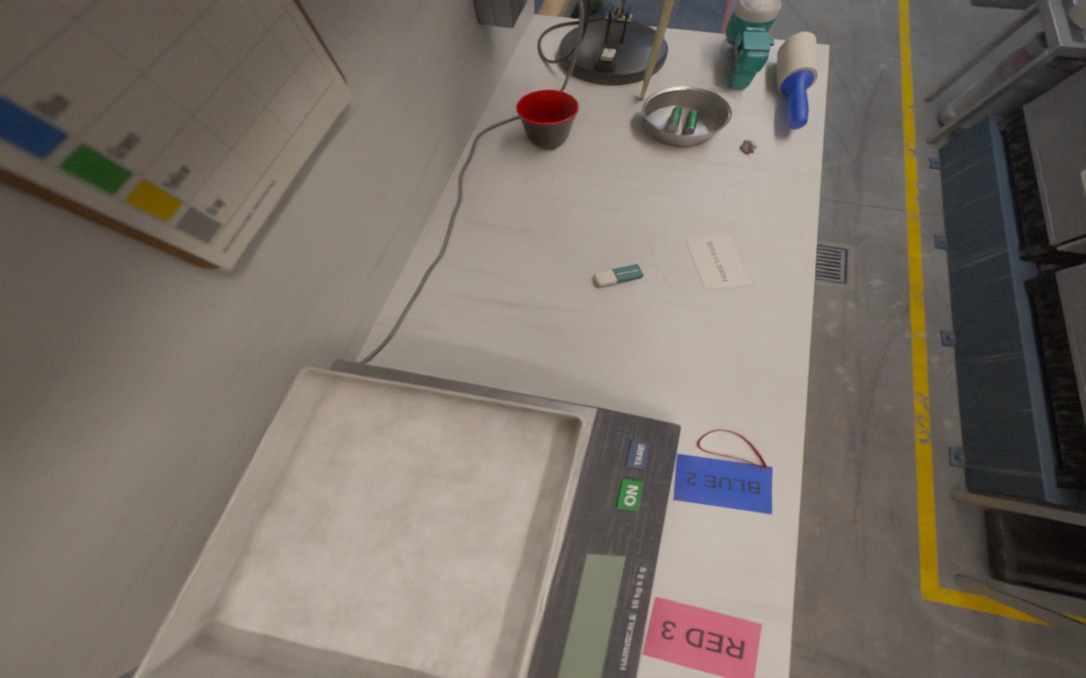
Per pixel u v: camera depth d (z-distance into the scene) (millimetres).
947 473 1186
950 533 1125
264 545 271
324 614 255
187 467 259
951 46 1913
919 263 1460
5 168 139
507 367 421
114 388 202
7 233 150
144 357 212
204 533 290
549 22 642
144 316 206
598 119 557
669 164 524
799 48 538
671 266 465
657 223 489
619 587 300
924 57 1886
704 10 2008
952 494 1156
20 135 140
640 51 572
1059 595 1066
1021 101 1492
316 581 263
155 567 258
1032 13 1387
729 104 565
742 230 483
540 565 262
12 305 157
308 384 286
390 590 260
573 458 251
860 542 1120
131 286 196
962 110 1624
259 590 261
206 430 265
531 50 616
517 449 293
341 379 315
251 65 213
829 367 1316
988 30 1954
